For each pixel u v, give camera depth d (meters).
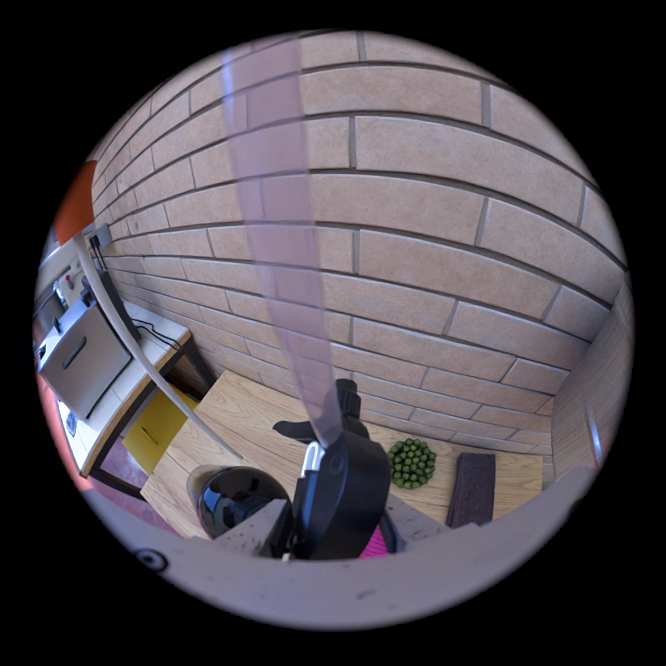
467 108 0.106
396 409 0.447
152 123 0.182
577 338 0.189
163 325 0.598
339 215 0.234
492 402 0.328
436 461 0.428
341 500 0.057
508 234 0.171
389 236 0.231
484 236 0.185
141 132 0.196
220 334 0.525
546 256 0.160
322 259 0.283
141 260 0.471
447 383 0.341
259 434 0.497
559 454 0.120
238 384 0.607
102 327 0.368
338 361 0.409
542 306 0.196
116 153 0.236
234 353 0.559
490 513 0.276
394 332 0.316
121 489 0.329
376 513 0.062
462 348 0.285
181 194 0.287
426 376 0.350
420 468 0.397
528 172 0.119
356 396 0.103
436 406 0.393
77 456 0.226
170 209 0.312
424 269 0.240
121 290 0.719
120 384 0.420
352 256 0.265
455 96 0.102
